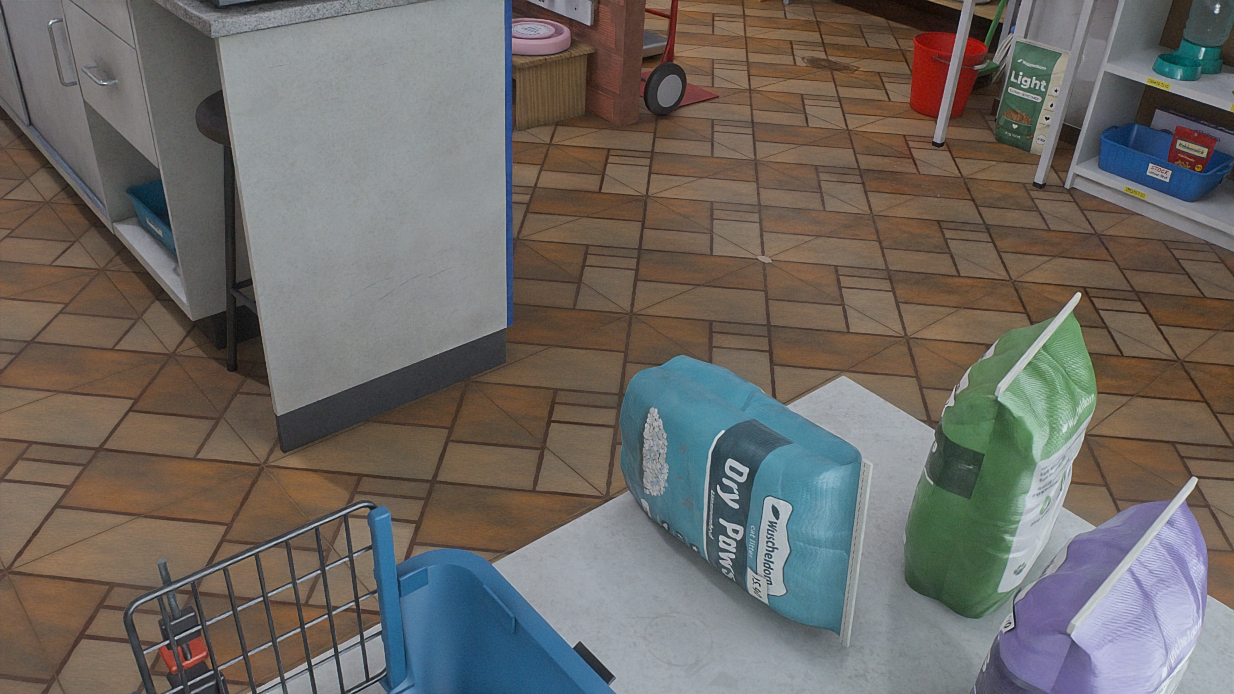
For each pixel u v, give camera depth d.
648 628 0.949
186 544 1.959
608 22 3.655
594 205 3.255
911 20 5.207
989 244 3.174
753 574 0.928
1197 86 3.169
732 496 0.920
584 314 2.718
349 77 1.896
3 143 3.442
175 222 2.278
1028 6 3.796
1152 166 3.340
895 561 1.036
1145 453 2.343
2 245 2.869
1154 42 3.493
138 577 1.883
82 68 2.309
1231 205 3.311
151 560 1.920
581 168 3.484
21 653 1.725
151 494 2.068
